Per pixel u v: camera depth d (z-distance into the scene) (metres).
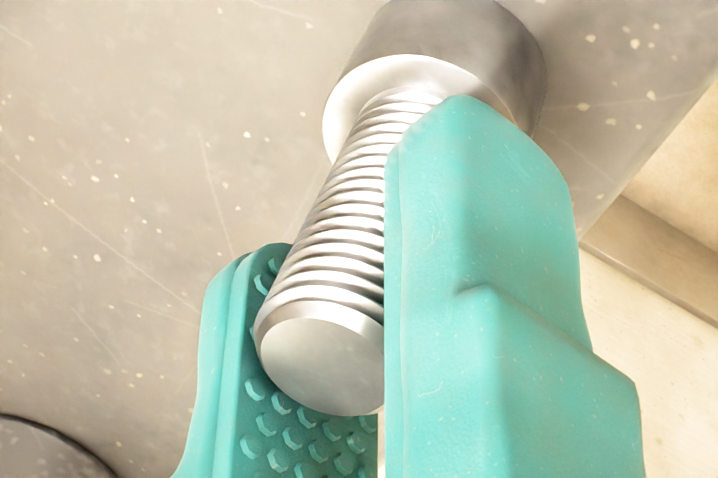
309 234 0.149
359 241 0.144
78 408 0.277
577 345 0.123
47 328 0.261
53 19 0.204
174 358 0.254
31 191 0.234
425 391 0.114
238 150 0.211
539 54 0.179
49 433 0.284
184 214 0.225
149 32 0.200
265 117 0.205
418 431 0.112
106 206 0.230
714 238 1.233
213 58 0.200
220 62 0.200
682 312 1.172
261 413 0.144
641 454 0.122
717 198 1.200
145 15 0.198
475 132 0.139
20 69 0.214
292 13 0.189
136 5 0.197
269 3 0.189
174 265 0.235
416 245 0.129
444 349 0.116
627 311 1.137
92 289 0.247
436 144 0.136
